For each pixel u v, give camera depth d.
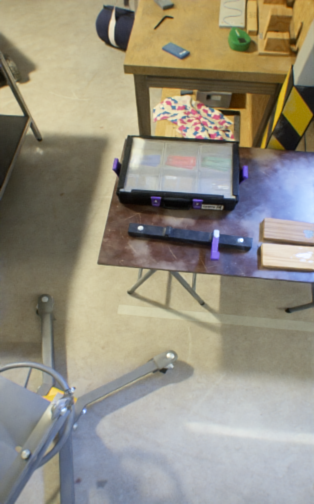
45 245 1.818
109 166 2.051
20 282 1.726
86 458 1.386
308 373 1.526
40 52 2.538
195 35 1.219
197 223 1.168
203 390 1.498
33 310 1.661
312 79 1.020
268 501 1.322
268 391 1.494
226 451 1.395
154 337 1.601
